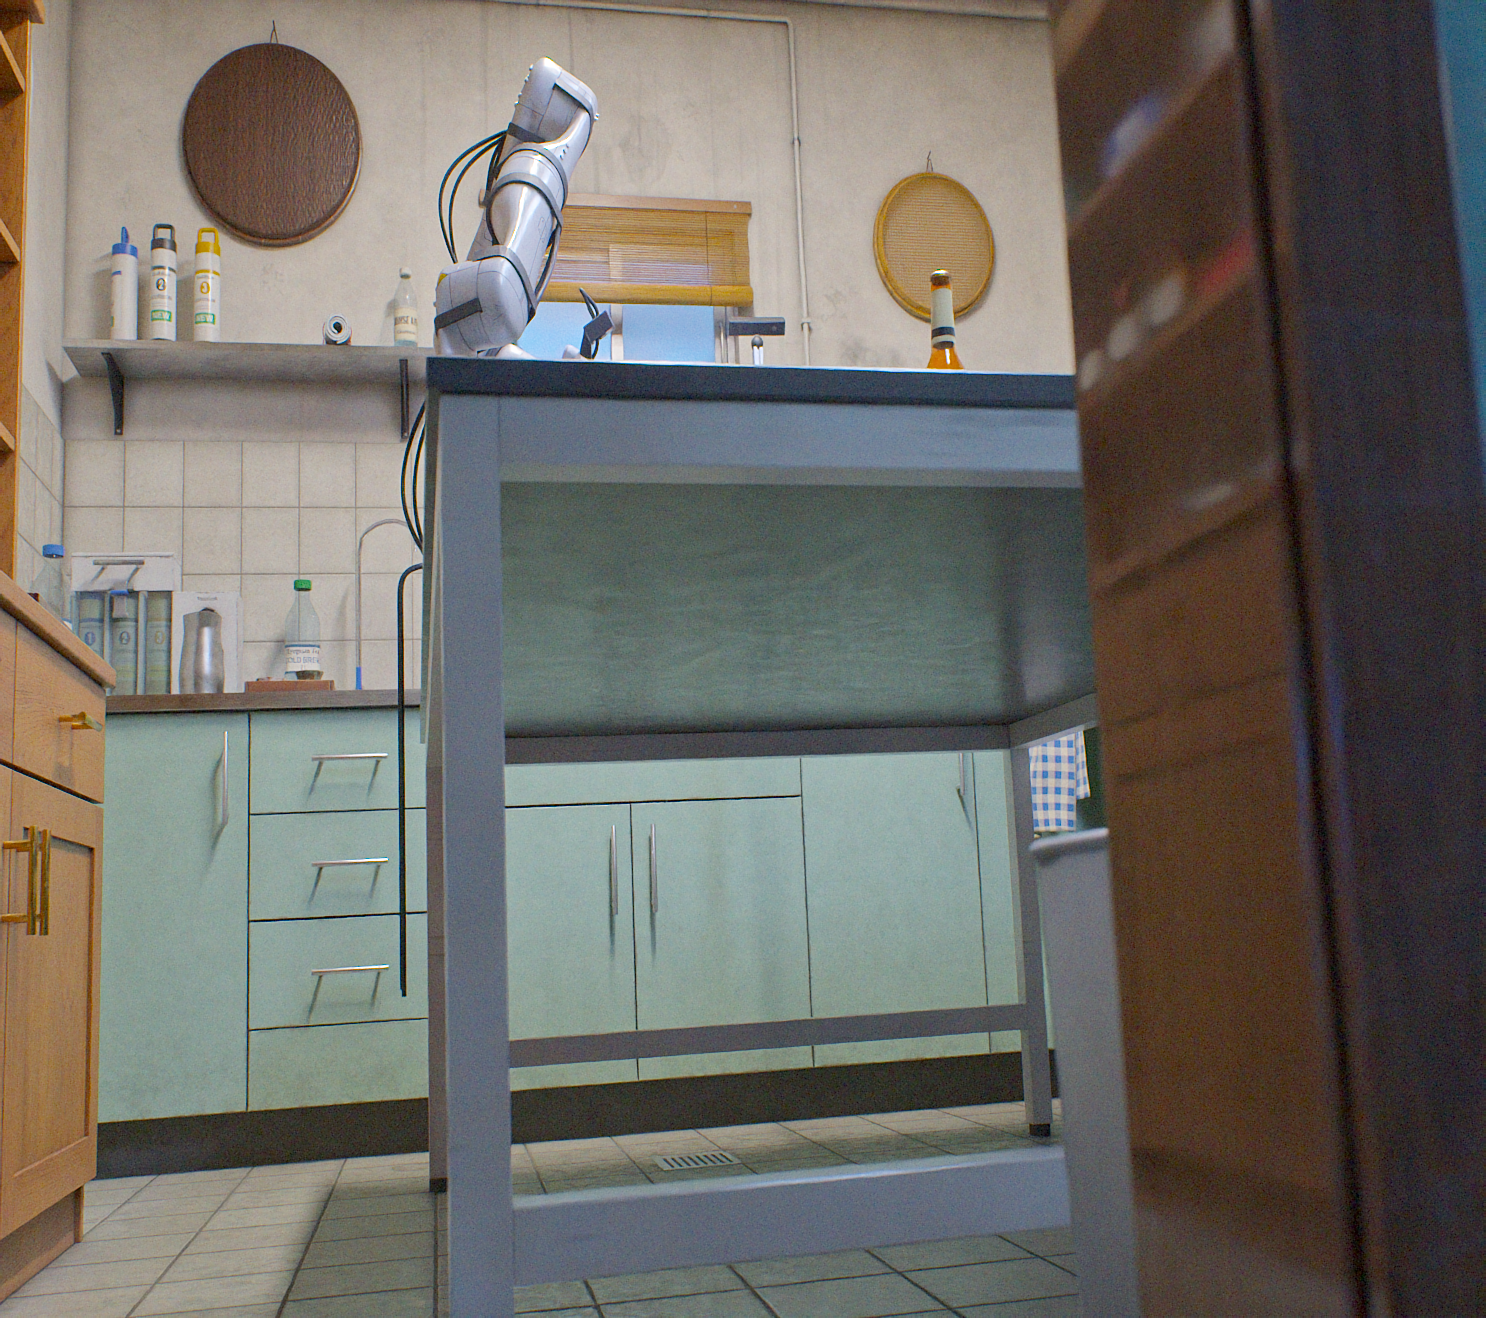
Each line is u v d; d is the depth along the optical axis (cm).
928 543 158.3
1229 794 43.1
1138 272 48.3
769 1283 188.0
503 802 104.5
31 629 211.0
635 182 424.9
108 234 392.8
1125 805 49.6
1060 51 54.1
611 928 339.7
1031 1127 301.4
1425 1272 36.8
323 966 325.9
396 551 395.6
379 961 328.5
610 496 135.0
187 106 399.6
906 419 115.2
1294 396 40.3
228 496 388.8
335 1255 221.2
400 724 171.7
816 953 348.6
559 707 254.3
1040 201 450.6
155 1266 220.7
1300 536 40.2
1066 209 53.8
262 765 329.3
